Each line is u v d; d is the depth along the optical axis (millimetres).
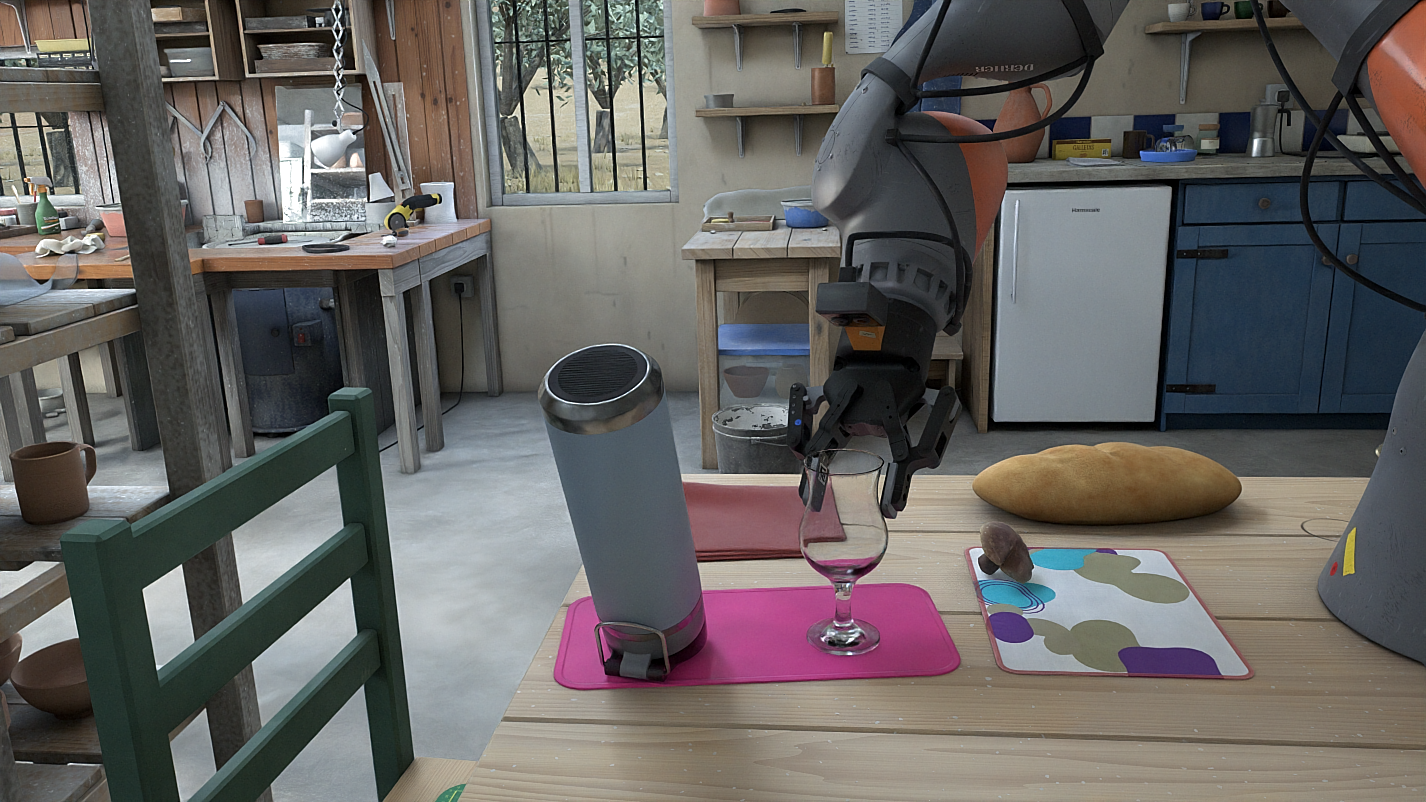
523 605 2613
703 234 3638
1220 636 825
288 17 4063
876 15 4036
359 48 4083
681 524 747
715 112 3974
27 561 1456
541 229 4378
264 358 3956
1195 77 3978
